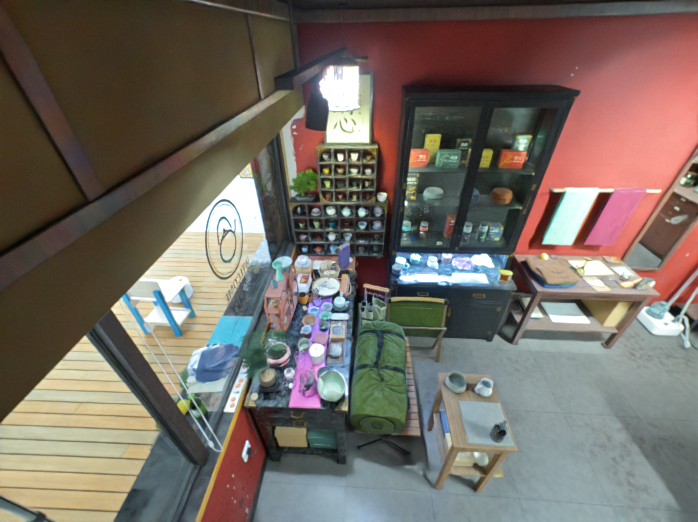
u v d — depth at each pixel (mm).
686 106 2214
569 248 2978
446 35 2036
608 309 2868
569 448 2313
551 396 2640
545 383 2737
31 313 453
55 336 488
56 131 475
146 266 684
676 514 2005
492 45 2056
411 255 2897
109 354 929
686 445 2331
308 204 2790
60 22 487
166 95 740
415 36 2048
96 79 551
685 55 2041
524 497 2073
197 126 876
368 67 2167
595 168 2506
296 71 605
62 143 484
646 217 2741
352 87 1476
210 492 1410
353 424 1971
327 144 2434
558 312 3072
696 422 2466
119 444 2368
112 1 584
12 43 417
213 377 1834
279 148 2540
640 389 2690
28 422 2517
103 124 567
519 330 2940
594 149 2418
